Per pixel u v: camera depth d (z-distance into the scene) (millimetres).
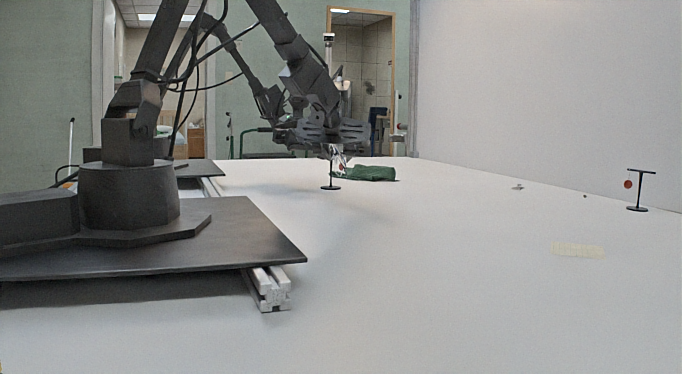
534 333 392
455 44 1716
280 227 767
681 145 904
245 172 1444
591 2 1107
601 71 1103
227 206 743
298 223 798
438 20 1813
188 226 571
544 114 1312
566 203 1017
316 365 344
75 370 312
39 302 424
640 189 938
